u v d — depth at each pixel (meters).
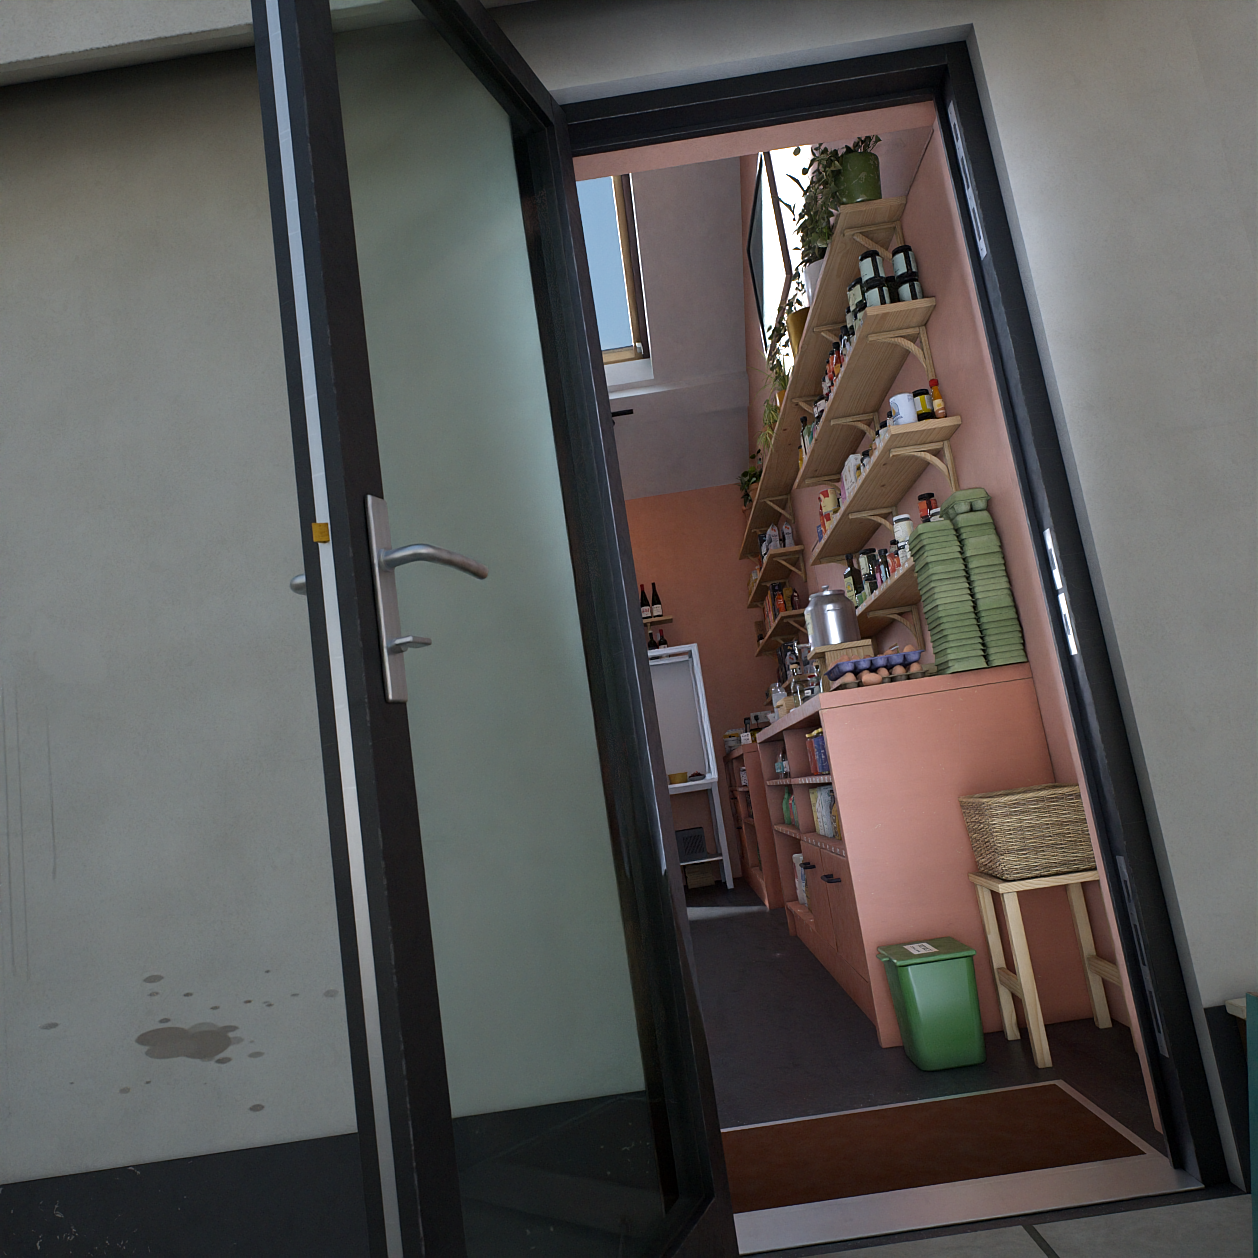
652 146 2.141
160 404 1.851
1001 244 1.885
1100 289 1.819
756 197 5.879
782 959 4.106
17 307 1.895
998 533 2.877
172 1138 1.637
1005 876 2.372
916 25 1.921
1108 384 1.789
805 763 3.811
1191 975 1.633
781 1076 2.524
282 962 1.677
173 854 1.713
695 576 8.279
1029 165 1.864
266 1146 1.625
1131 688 1.699
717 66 1.931
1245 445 1.761
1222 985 1.615
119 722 1.755
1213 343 1.794
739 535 8.322
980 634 2.760
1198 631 1.710
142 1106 1.647
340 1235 1.596
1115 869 1.749
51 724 1.759
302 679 1.755
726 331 7.317
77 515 1.821
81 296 1.893
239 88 1.954
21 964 1.693
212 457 1.830
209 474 1.825
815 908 3.606
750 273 6.446
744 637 8.179
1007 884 2.350
